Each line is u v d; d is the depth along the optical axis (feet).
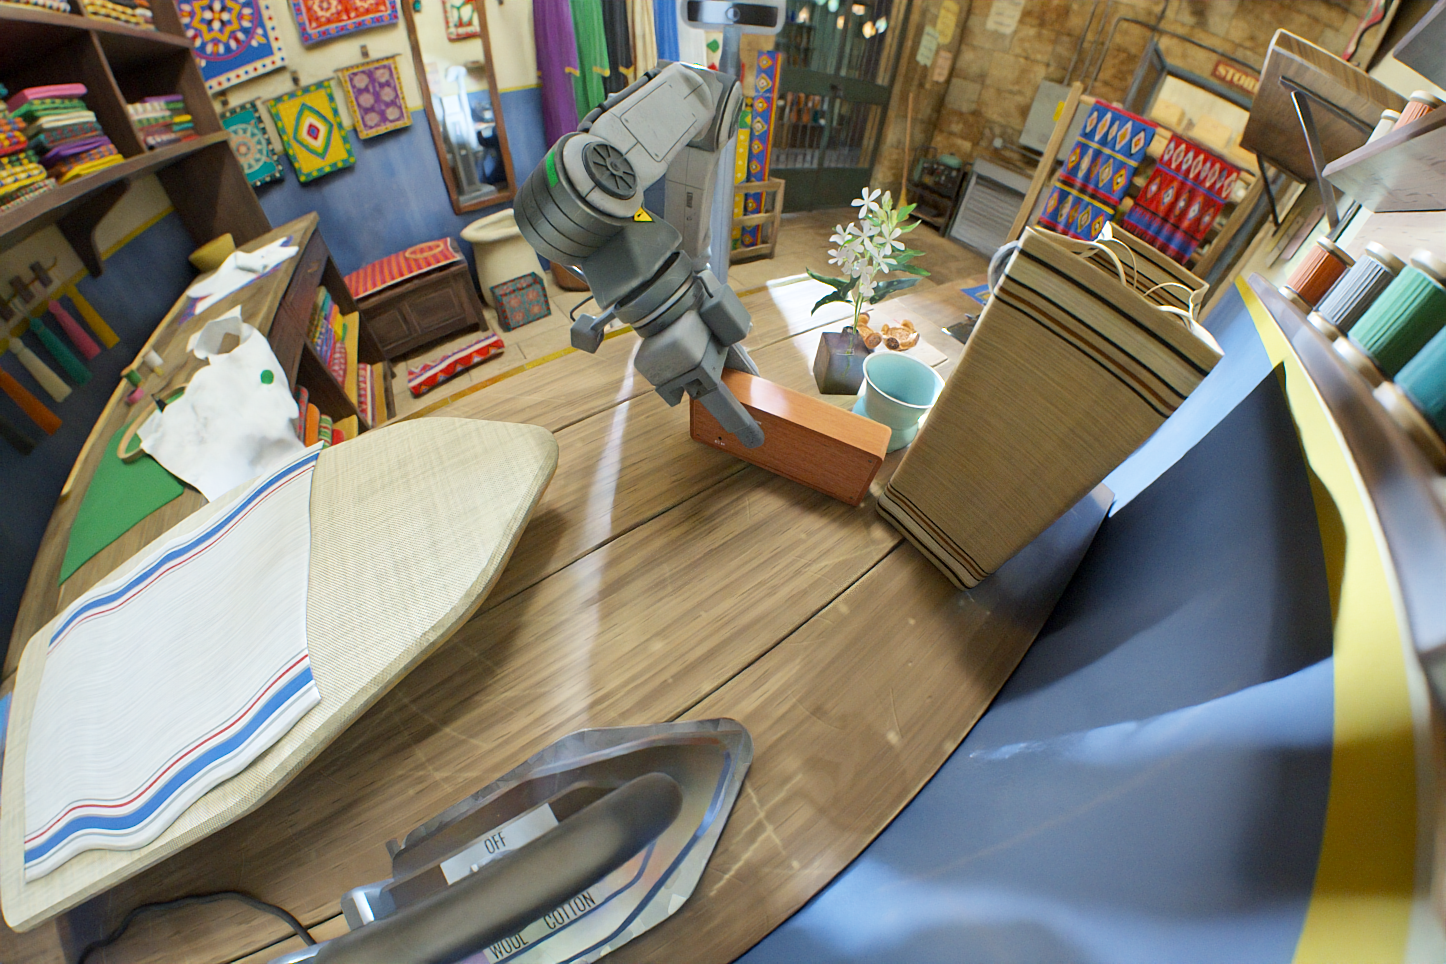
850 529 1.172
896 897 0.493
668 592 1.016
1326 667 0.188
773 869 0.669
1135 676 0.498
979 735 0.822
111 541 0.779
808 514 1.192
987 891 0.372
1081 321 0.540
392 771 0.677
